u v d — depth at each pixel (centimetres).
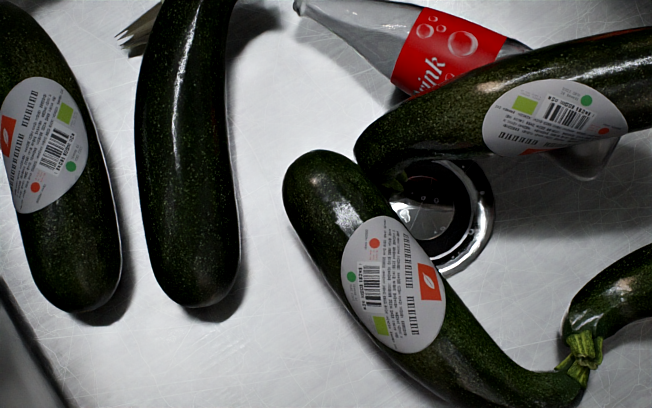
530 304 72.3
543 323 72.0
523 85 63.8
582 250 73.0
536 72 63.9
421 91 71.3
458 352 66.6
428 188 73.5
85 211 68.2
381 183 72.0
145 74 69.5
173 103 68.3
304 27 76.1
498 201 73.7
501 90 64.1
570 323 68.8
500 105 64.0
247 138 74.5
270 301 72.3
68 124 69.0
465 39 70.1
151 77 69.1
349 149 74.4
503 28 76.2
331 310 72.2
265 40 75.9
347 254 67.5
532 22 76.3
